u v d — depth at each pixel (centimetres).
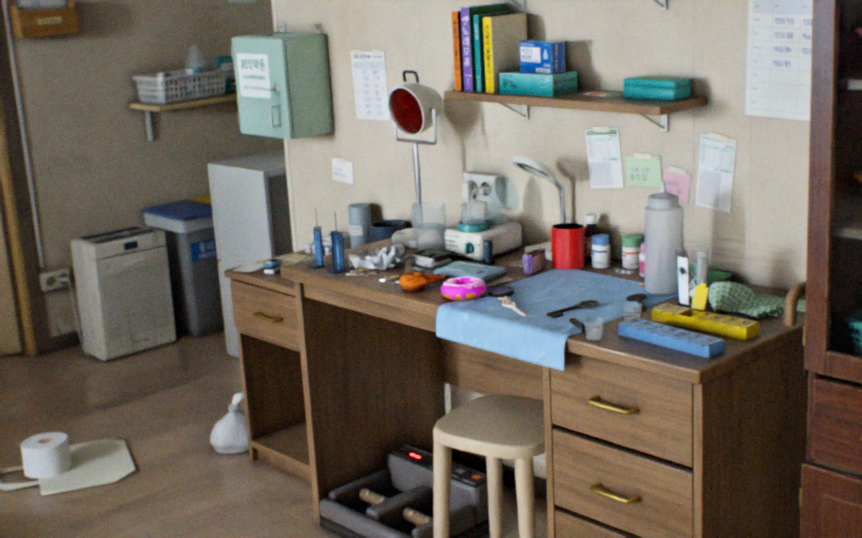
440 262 316.6
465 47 315.5
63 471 388.5
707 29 281.1
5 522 359.2
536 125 325.3
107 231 520.5
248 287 367.5
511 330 266.7
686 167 293.6
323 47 379.3
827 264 230.1
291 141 405.0
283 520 350.2
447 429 294.4
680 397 241.7
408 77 357.2
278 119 378.6
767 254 282.6
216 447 399.4
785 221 277.3
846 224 231.7
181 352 501.5
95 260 484.8
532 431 290.3
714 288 267.7
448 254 317.8
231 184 467.2
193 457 397.2
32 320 504.0
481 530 333.0
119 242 489.0
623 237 304.3
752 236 284.5
